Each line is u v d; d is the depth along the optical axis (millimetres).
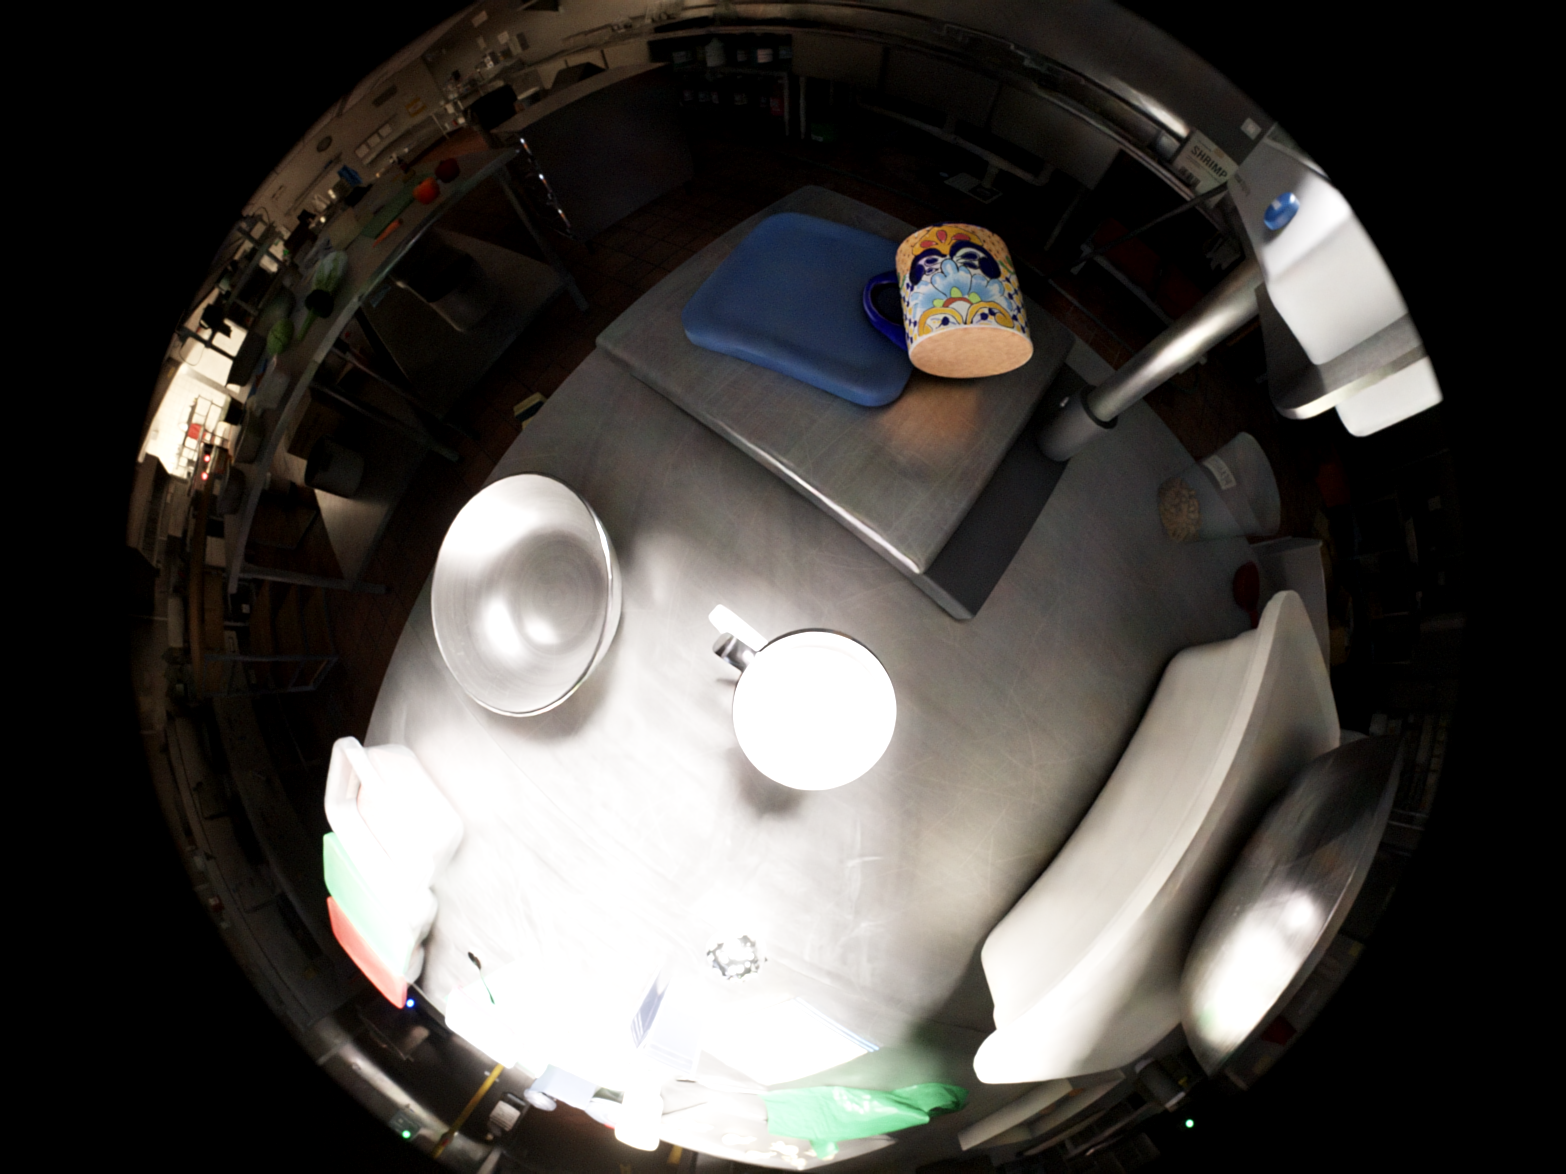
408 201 465
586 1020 299
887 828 345
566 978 321
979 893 337
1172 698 305
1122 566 365
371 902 208
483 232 1478
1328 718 169
